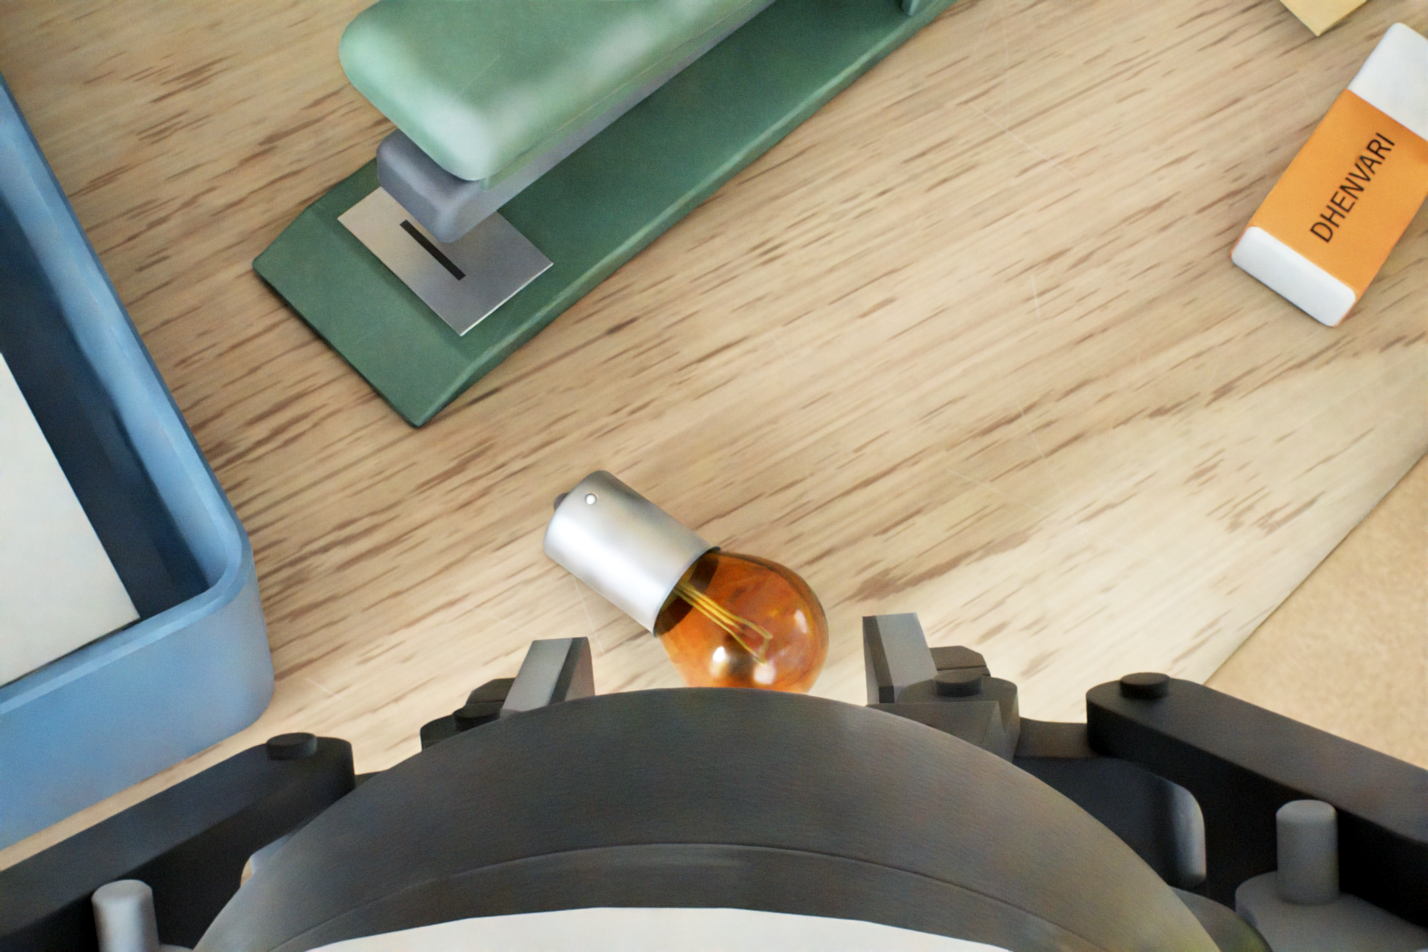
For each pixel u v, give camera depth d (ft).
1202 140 1.193
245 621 0.848
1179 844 0.650
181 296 1.058
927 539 1.050
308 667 0.976
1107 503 1.073
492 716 0.683
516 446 1.044
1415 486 1.086
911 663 0.737
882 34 1.166
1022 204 1.154
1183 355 1.122
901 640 0.772
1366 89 1.179
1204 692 0.656
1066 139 1.180
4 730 0.797
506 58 0.924
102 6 1.136
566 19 0.942
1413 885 0.509
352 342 1.045
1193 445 1.097
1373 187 1.145
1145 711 0.641
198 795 0.631
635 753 0.353
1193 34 1.230
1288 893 0.537
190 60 1.127
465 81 0.912
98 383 1.005
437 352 1.038
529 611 1.004
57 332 1.022
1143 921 0.340
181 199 1.085
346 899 0.316
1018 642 1.030
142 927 0.545
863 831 0.319
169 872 0.579
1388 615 1.048
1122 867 0.370
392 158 0.984
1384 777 0.557
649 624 0.972
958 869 0.314
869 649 0.767
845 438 1.071
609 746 0.359
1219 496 1.084
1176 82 1.210
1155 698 0.654
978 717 0.593
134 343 0.860
